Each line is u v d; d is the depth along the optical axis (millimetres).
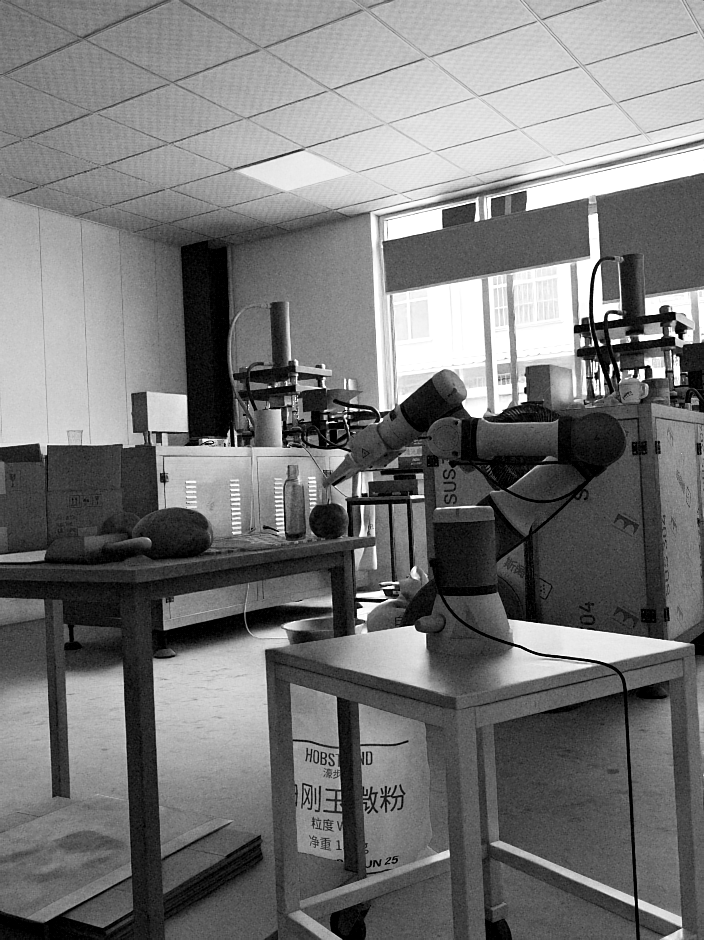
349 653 1339
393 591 5563
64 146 5605
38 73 4631
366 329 7280
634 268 4946
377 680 1167
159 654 4742
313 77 4824
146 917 1220
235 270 8005
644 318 4765
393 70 4779
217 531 5071
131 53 4468
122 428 7326
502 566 3701
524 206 6706
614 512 3451
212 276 8101
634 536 3412
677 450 3674
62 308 6880
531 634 1428
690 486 3833
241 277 7969
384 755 1932
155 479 4707
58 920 1436
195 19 4175
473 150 6002
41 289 6726
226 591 5109
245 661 4538
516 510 1414
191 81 4803
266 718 3386
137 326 7520
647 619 3382
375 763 1931
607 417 1289
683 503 3715
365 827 1913
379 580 7239
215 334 8096
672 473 3587
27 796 2621
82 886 1521
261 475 5424
